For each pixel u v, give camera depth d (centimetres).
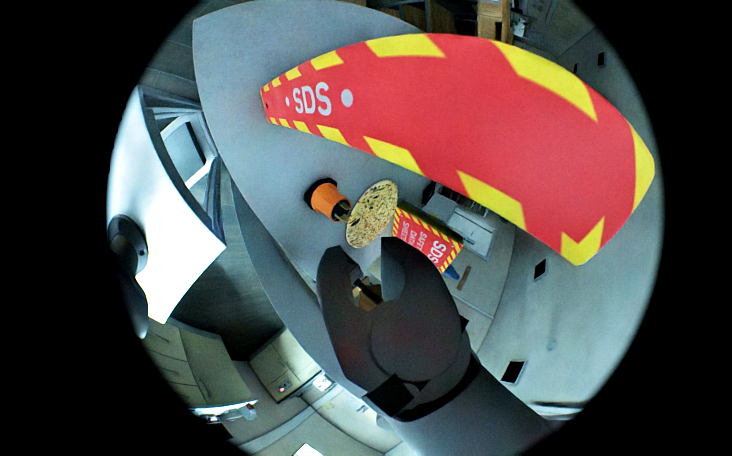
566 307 68.0
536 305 121.3
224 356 45.2
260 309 114.3
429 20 54.0
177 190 8.6
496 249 310.8
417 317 6.6
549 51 138.5
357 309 7.0
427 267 9.9
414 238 68.0
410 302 7.4
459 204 409.1
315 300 21.8
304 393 114.4
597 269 47.0
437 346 5.1
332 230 39.8
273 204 22.9
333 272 9.4
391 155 6.5
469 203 415.3
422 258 10.9
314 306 20.4
